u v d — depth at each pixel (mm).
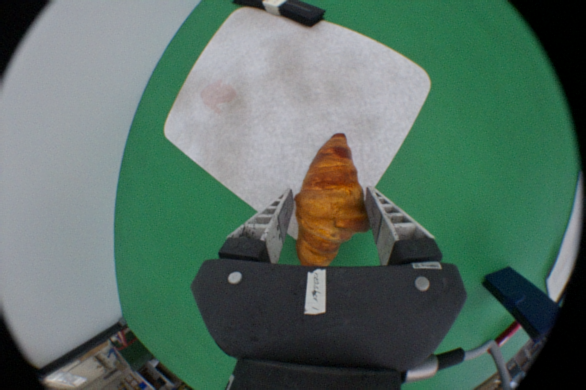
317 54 164
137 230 320
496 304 111
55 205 176
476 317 128
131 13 121
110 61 158
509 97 79
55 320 164
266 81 187
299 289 56
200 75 214
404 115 147
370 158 166
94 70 142
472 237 135
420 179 154
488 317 116
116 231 372
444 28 98
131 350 1858
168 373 2981
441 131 137
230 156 214
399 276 50
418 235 77
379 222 98
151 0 127
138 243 328
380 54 141
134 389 2532
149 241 307
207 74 210
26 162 84
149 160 274
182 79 229
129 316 507
